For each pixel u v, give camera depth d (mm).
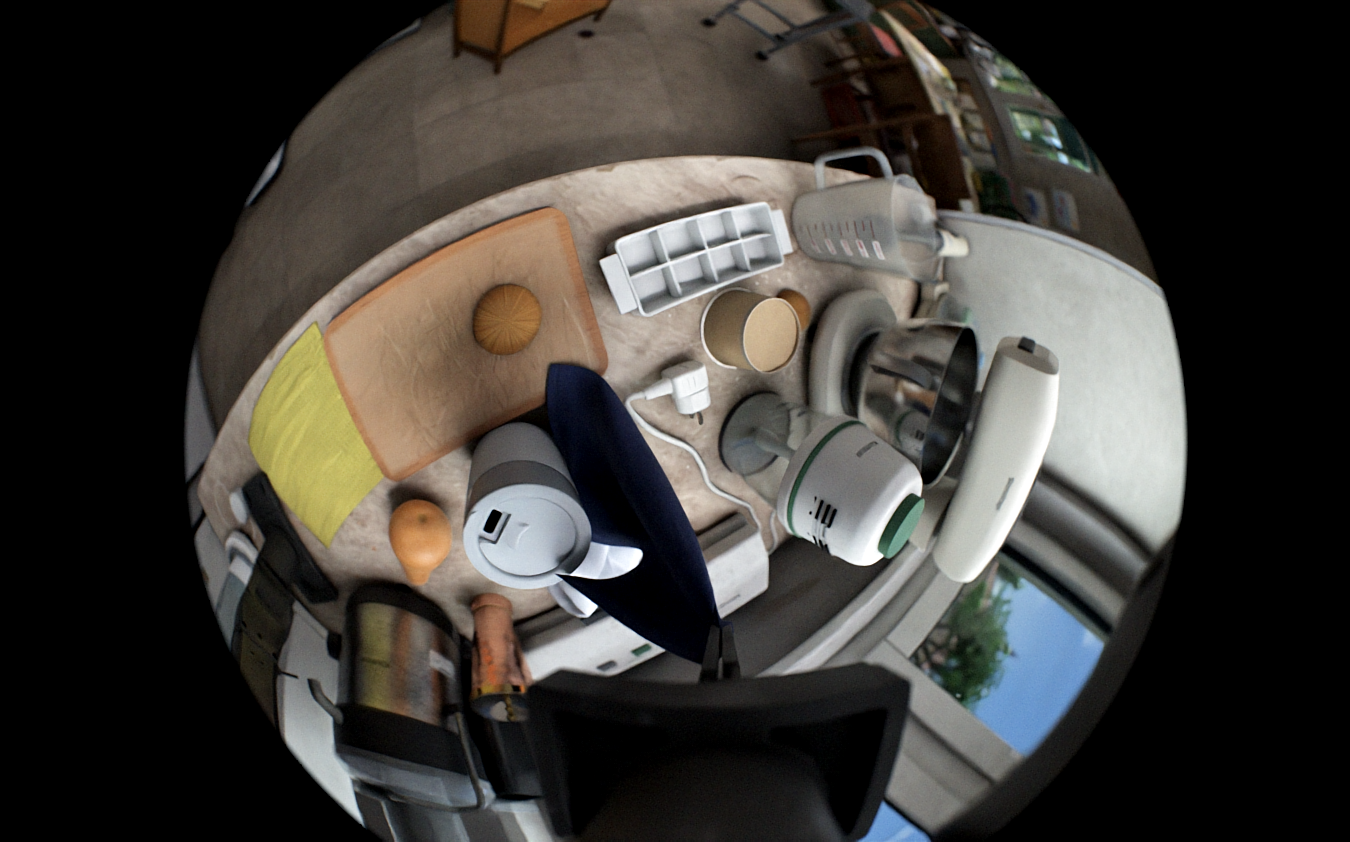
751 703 58
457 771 116
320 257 435
